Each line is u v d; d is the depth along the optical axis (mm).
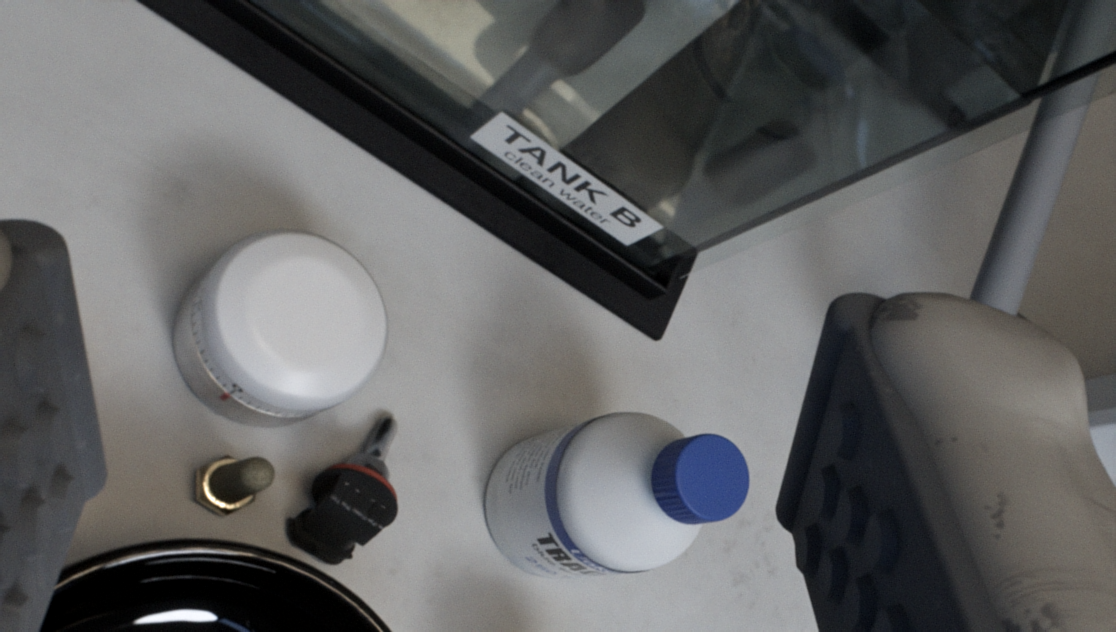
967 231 703
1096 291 756
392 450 530
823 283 650
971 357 67
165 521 483
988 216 712
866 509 66
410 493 533
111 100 478
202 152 495
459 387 546
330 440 517
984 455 62
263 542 502
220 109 499
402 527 531
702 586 606
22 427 59
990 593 56
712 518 458
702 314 611
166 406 485
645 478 473
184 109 492
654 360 597
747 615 619
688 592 602
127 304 479
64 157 469
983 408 64
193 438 489
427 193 542
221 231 497
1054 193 568
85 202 472
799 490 77
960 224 701
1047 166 567
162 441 483
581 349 577
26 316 60
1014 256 555
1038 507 60
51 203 466
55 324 64
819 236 650
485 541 550
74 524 67
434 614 537
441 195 540
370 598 523
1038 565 57
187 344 467
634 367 591
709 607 608
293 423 501
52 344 64
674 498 455
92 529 470
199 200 493
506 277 559
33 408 62
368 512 489
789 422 636
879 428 65
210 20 492
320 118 515
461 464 545
